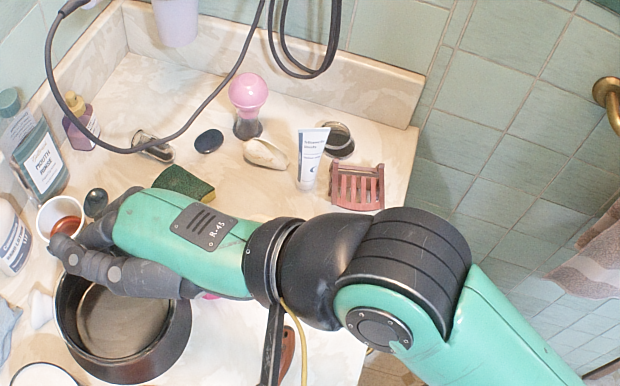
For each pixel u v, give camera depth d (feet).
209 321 1.777
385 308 0.851
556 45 1.743
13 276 1.749
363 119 2.365
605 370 4.139
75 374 1.592
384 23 1.936
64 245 1.207
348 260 0.925
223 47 2.242
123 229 1.140
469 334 0.871
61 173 1.912
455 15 1.798
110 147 1.532
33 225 1.882
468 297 0.885
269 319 1.025
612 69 1.712
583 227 2.568
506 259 3.070
